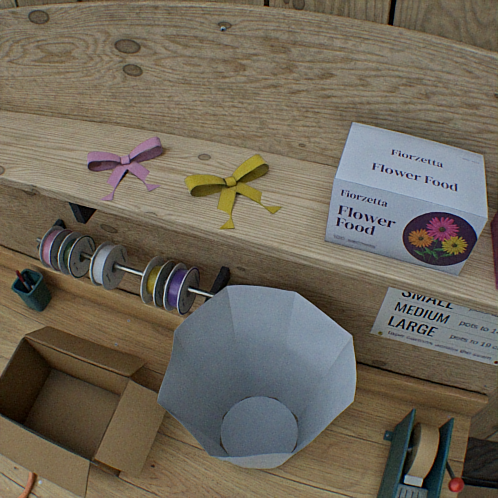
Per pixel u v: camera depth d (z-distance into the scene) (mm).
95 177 595
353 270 481
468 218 396
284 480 894
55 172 609
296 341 827
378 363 943
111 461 780
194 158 609
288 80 511
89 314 1199
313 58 476
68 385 1056
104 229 935
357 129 480
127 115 653
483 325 711
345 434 958
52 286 1266
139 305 1112
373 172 432
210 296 811
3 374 890
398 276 466
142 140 644
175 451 948
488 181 501
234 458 594
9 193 984
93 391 1045
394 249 469
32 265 1207
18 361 939
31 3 557
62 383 1059
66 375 1074
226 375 920
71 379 1067
